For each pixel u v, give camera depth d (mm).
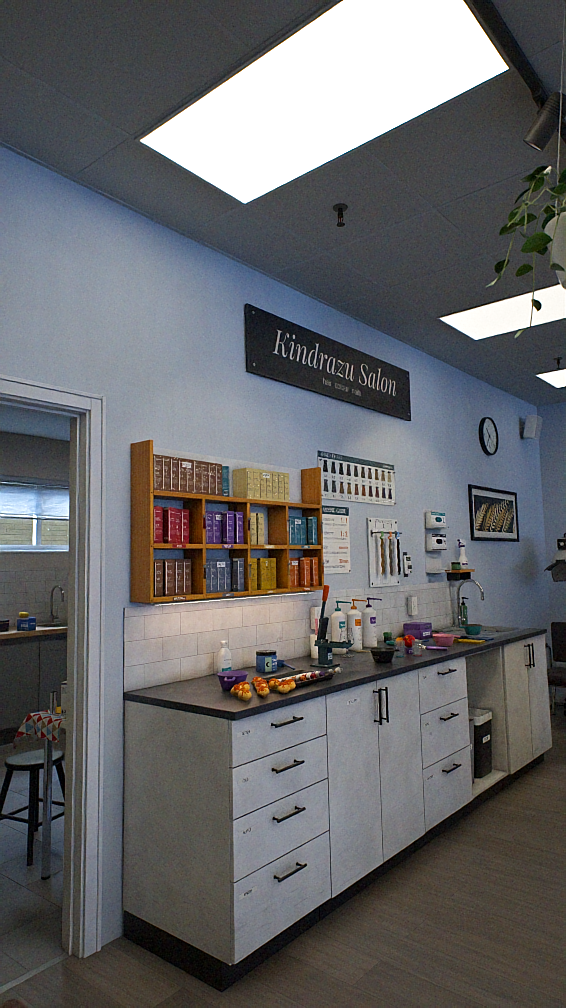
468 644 3926
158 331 2967
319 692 2632
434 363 5097
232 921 2212
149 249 2966
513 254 3417
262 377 3498
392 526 4378
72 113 2293
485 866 3081
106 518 2672
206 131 2384
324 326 3984
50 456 6440
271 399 3541
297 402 3716
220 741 2298
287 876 2370
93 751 2527
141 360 2878
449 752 3467
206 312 3213
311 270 3544
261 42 2001
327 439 3913
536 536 6532
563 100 2137
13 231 2464
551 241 1359
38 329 2508
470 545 5333
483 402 5779
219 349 3262
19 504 6199
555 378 5761
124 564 2722
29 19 1905
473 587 5311
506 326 4442
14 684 5385
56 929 2635
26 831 3612
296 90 2189
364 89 2192
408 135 2446
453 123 2387
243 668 3201
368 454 4252
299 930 2545
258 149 2492
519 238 3249
